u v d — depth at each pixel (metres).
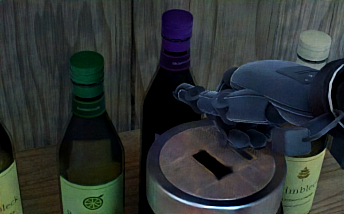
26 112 0.928
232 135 0.649
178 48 0.729
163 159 0.690
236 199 0.652
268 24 0.964
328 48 0.699
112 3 0.865
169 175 0.673
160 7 0.891
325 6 0.976
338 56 1.045
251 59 0.994
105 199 0.732
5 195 0.744
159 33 0.916
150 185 0.680
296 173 0.774
